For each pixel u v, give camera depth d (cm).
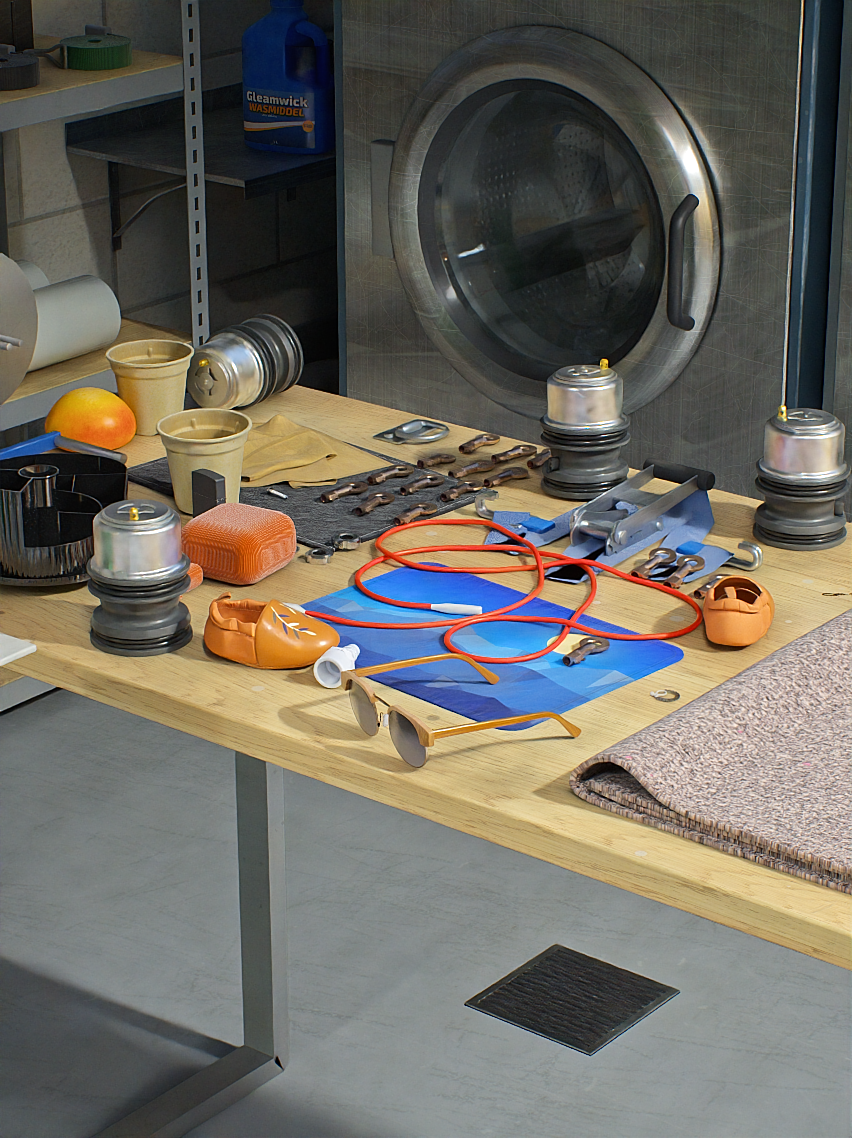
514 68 400.5
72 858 394.5
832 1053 344.8
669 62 388.7
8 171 471.3
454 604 247.5
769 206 385.2
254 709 228.8
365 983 361.2
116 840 399.7
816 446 259.5
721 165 388.2
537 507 274.1
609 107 392.0
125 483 265.2
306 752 222.7
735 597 238.3
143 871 390.7
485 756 220.2
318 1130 328.9
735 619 238.2
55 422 288.8
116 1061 343.4
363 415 301.5
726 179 388.4
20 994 358.8
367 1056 344.4
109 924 376.3
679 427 406.1
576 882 387.3
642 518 262.7
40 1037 348.8
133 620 239.2
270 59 469.0
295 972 364.0
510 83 403.2
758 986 360.3
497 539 264.9
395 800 217.9
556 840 208.1
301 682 234.0
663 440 408.6
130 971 364.3
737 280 392.1
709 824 205.3
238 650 236.8
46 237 481.9
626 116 390.2
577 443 273.5
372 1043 347.3
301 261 537.4
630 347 402.9
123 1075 340.4
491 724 216.9
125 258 498.6
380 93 423.7
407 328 434.1
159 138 485.5
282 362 303.9
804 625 245.4
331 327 545.8
